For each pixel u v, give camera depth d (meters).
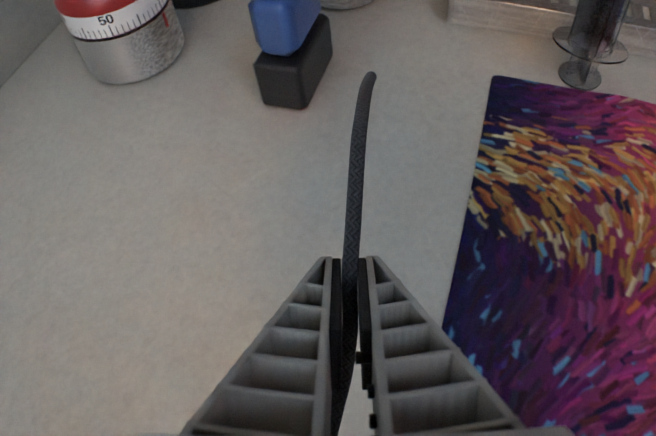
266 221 0.237
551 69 0.282
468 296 0.208
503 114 0.263
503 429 0.072
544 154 0.246
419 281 0.215
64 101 0.298
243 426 0.083
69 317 0.216
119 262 0.231
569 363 0.189
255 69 0.258
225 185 0.251
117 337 0.210
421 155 0.253
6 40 0.308
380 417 0.074
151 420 0.190
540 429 0.066
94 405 0.194
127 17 0.265
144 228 0.240
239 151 0.263
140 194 0.252
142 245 0.235
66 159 0.270
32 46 0.329
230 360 0.201
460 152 0.252
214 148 0.265
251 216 0.239
